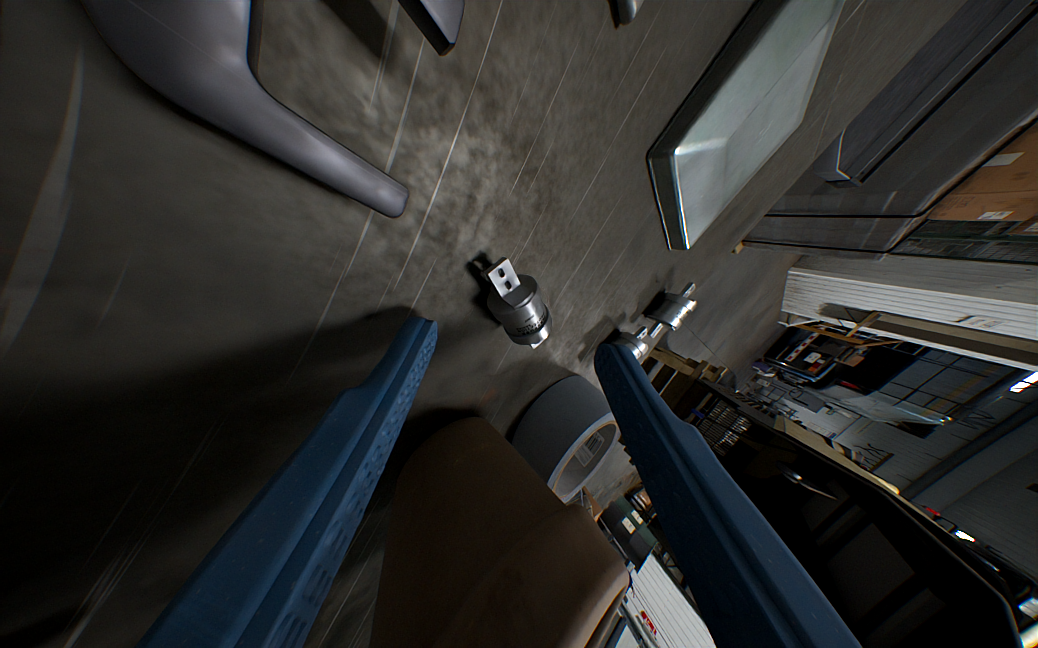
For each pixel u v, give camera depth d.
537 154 0.107
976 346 5.078
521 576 0.084
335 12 0.066
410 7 0.053
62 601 0.095
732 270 3.202
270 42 0.063
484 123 0.090
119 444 0.082
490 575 0.085
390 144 0.079
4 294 0.063
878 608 1.329
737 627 0.054
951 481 14.543
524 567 0.086
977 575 1.134
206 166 0.065
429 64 0.077
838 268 4.442
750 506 0.062
